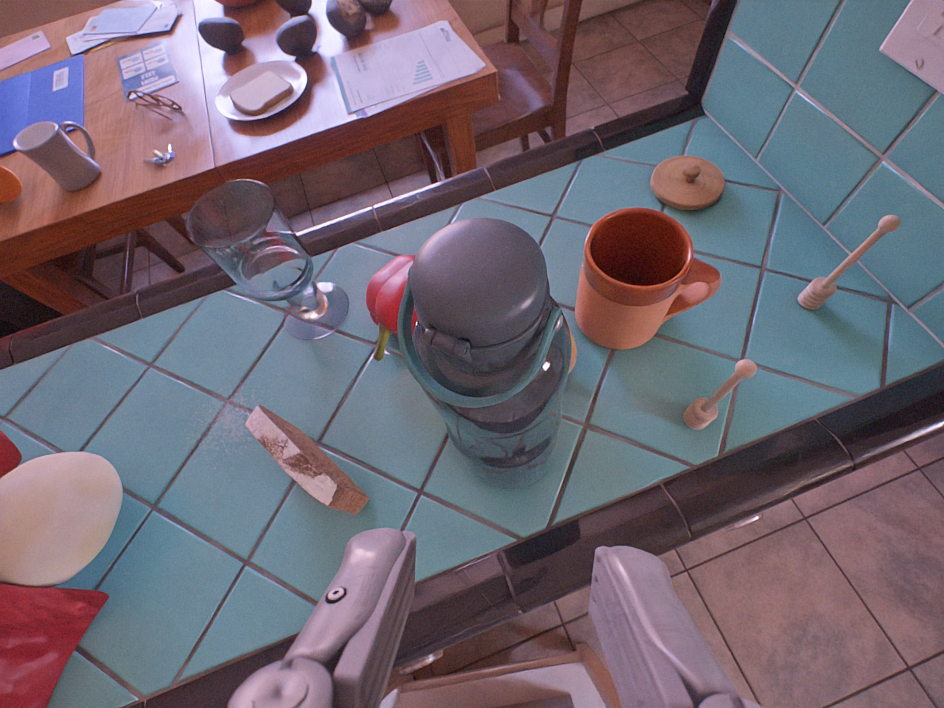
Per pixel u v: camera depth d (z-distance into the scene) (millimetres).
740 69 477
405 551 85
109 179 885
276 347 464
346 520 378
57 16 1585
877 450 353
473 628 331
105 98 1019
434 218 521
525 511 365
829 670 1010
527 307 157
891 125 362
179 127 937
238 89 939
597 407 398
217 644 346
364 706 60
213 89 987
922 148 348
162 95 927
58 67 1095
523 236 167
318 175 1943
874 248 412
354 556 82
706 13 2161
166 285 511
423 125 948
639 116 551
